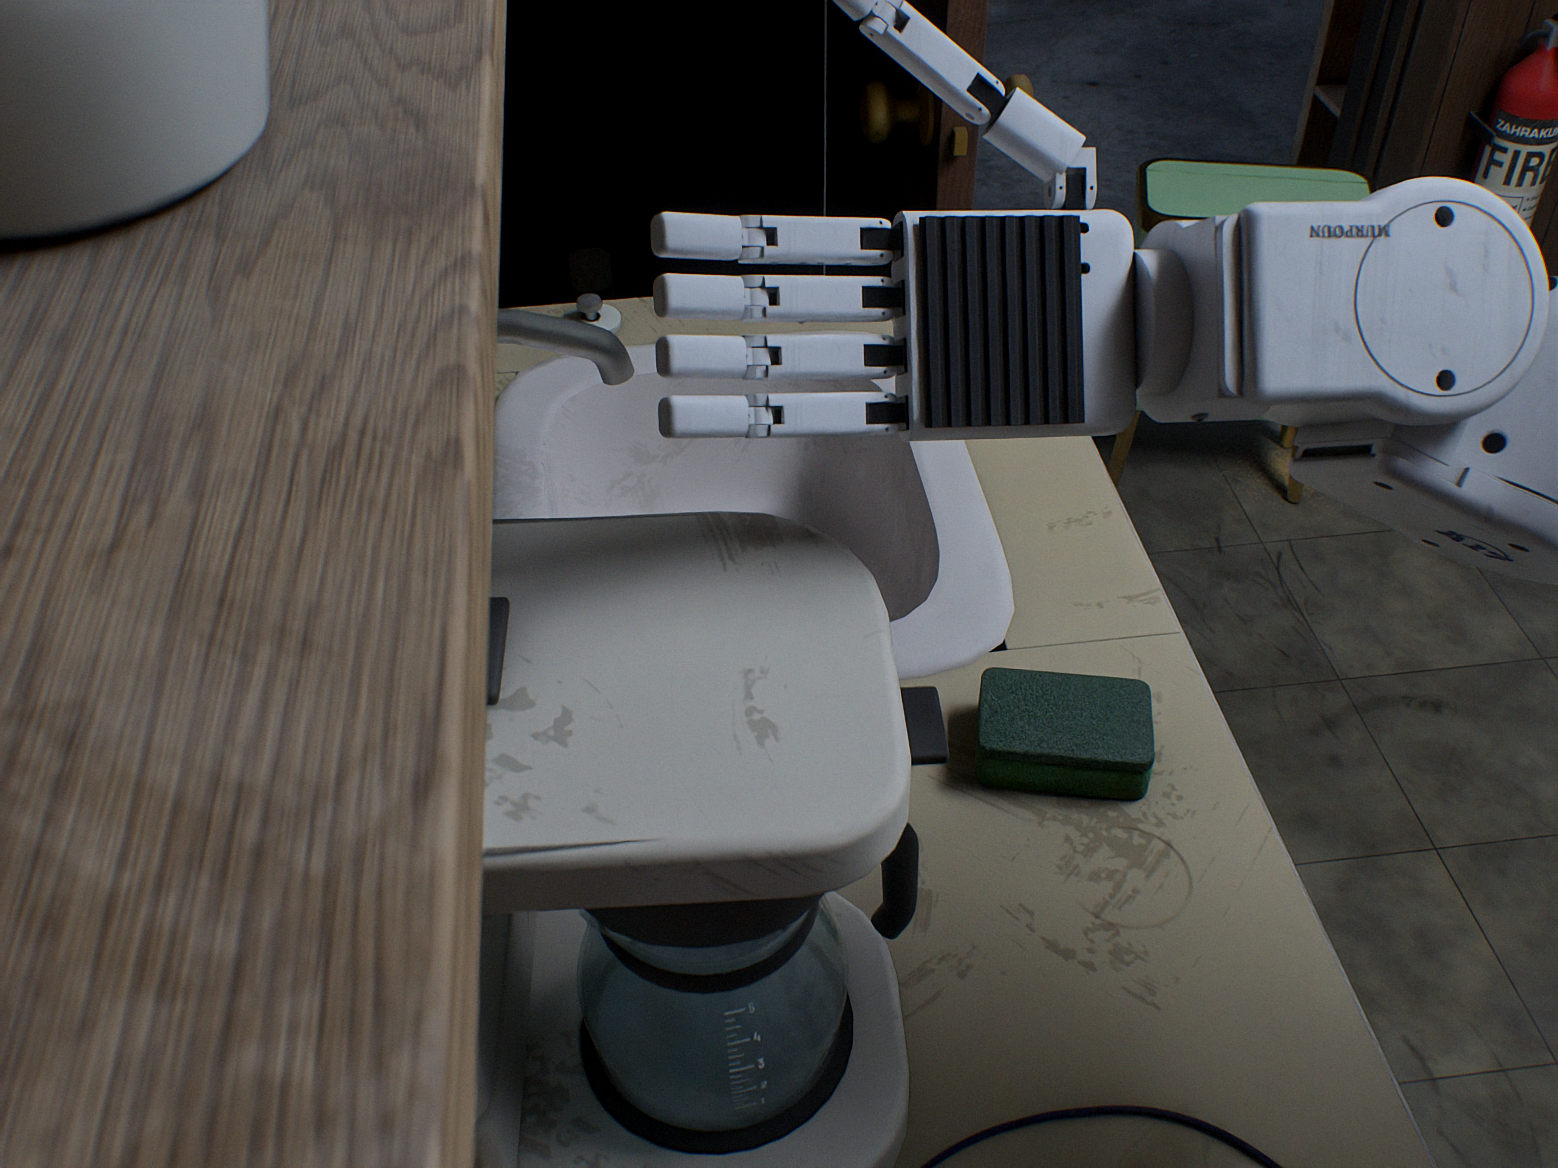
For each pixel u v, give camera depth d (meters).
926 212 0.519
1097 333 0.525
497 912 0.478
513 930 0.646
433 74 0.297
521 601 0.548
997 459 1.056
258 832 0.155
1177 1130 0.680
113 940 0.145
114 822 0.156
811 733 0.497
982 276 0.515
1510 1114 1.640
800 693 0.510
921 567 1.040
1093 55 3.782
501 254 2.280
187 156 0.248
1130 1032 0.717
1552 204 2.455
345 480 0.199
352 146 0.273
